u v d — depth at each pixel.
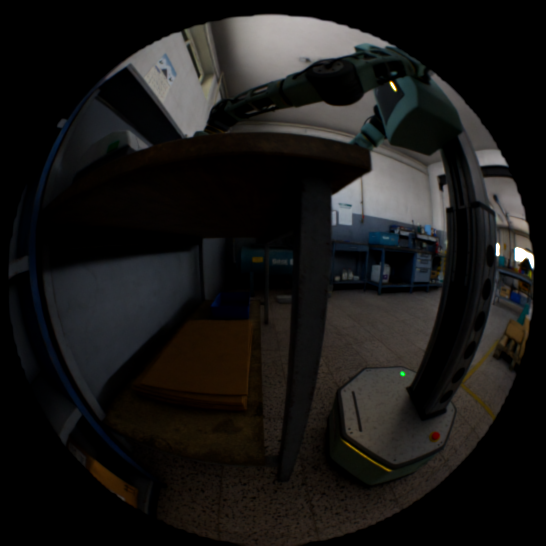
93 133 0.227
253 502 0.242
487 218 0.173
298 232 0.191
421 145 0.290
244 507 0.214
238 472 0.373
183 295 1.283
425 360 0.409
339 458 0.339
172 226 0.602
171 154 0.131
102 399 0.347
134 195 0.201
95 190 0.135
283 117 2.428
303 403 0.236
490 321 1.036
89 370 0.334
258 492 0.289
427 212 3.120
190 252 1.424
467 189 0.210
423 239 3.249
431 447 0.174
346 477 0.314
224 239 2.892
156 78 0.348
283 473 0.307
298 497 0.261
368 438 0.310
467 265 0.257
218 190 0.243
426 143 0.268
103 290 0.476
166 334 0.977
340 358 1.110
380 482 0.200
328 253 0.192
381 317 1.776
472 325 0.234
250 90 0.245
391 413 0.374
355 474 0.271
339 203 2.998
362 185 2.945
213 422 0.408
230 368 0.607
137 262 0.708
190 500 0.195
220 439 0.350
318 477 0.342
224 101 0.281
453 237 0.312
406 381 0.498
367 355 1.107
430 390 0.327
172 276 1.100
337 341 1.345
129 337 0.617
